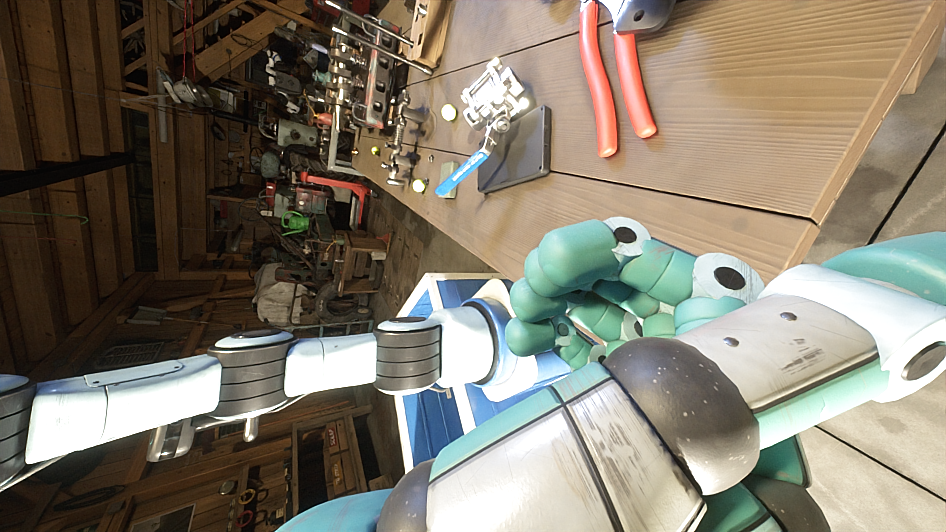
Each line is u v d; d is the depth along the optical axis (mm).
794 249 170
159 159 5316
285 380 435
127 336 4450
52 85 3553
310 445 3517
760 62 186
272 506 2936
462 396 687
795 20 174
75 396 296
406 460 933
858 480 610
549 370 593
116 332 4468
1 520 2321
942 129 558
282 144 4936
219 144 8007
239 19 7457
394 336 495
